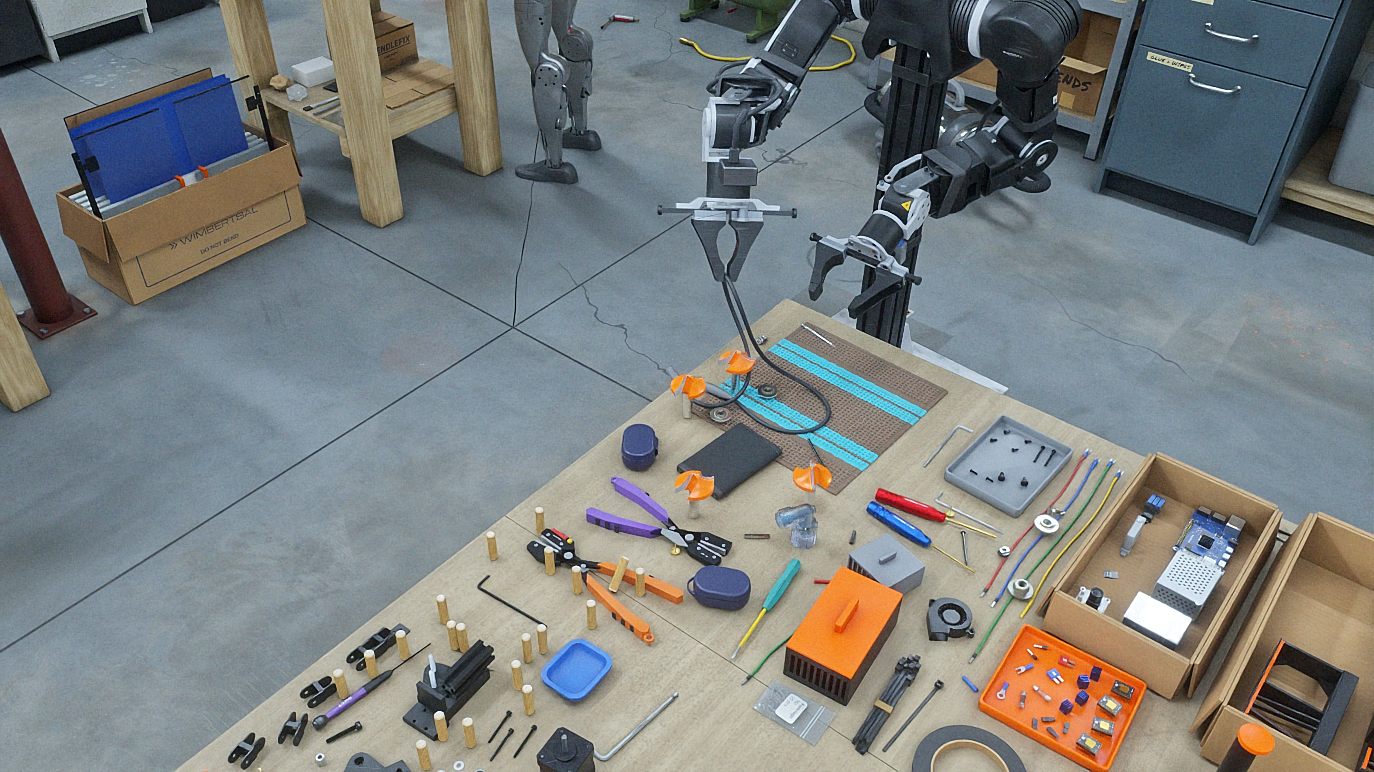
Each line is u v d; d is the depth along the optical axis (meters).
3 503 2.371
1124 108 3.314
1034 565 1.286
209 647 2.091
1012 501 1.363
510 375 2.746
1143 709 1.136
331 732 1.096
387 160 3.182
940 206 1.636
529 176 3.510
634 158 3.643
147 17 4.338
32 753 1.911
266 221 3.163
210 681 2.032
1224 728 1.063
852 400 1.509
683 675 1.157
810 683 1.143
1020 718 1.122
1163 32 3.138
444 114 3.403
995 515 1.348
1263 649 1.194
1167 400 2.723
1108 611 1.230
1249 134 3.127
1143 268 3.187
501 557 1.279
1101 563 1.286
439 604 1.181
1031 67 1.450
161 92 2.963
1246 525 1.322
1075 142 3.800
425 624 1.202
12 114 3.799
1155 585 1.223
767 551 1.295
